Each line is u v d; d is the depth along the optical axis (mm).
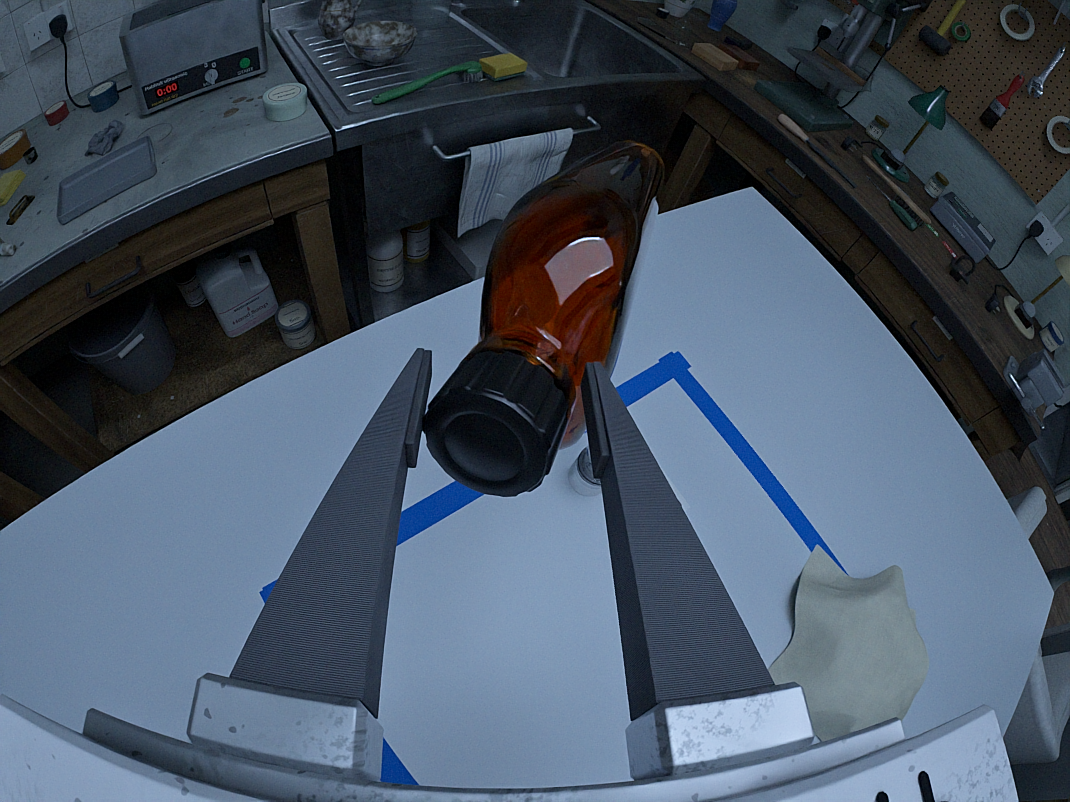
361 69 848
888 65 1157
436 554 509
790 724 63
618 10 1316
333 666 63
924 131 1181
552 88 922
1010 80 828
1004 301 1045
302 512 495
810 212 1156
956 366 973
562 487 576
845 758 57
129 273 629
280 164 697
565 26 1316
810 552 604
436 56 921
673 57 1175
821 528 625
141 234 624
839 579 583
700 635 76
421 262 1511
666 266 793
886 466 707
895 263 995
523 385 108
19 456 1048
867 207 1016
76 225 527
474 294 680
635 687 77
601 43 1311
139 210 571
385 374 594
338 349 595
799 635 529
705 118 1274
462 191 1006
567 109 1009
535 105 941
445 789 51
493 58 892
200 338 1232
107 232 552
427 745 412
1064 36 591
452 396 105
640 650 77
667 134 1294
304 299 1369
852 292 904
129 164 600
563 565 533
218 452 499
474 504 544
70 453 827
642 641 77
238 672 58
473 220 1068
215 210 701
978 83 923
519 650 480
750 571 574
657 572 85
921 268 955
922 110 975
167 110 687
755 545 593
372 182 880
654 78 1057
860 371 795
